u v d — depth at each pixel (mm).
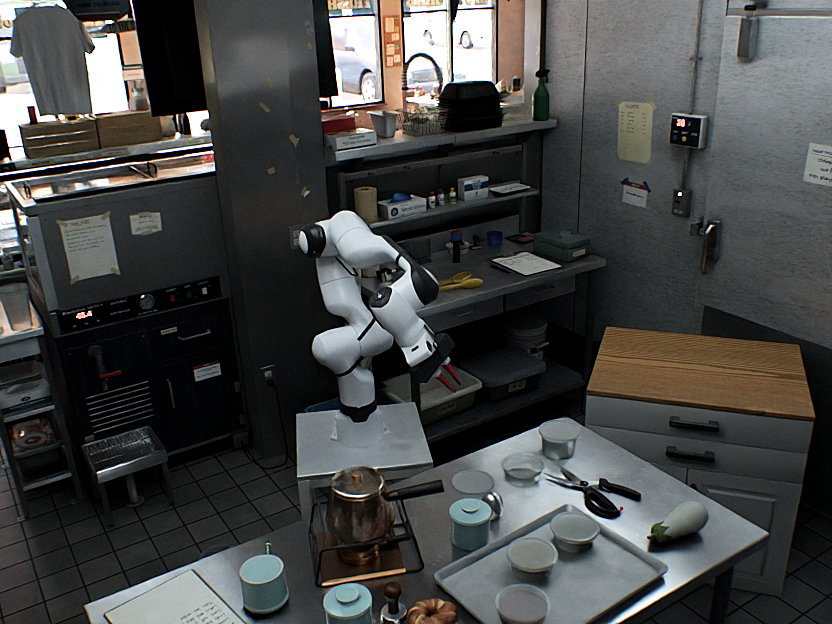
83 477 3869
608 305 4201
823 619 2824
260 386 3816
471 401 3900
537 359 4101
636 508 2067
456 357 4505
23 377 3544
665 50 3498
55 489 3780
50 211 3206
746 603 2915
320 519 1900
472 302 3504
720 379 2913
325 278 2357
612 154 3916
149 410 3715
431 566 1890
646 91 3643
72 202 3242
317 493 3675
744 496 2831
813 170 3006
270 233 3592
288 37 3349
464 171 4124
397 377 3963
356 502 1788
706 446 2806
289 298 3751
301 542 1991
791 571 3062
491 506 2017
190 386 3798
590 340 4065
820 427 3248
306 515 2377
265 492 3698
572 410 4300
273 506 3593
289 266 3697
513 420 4226
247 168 3435
